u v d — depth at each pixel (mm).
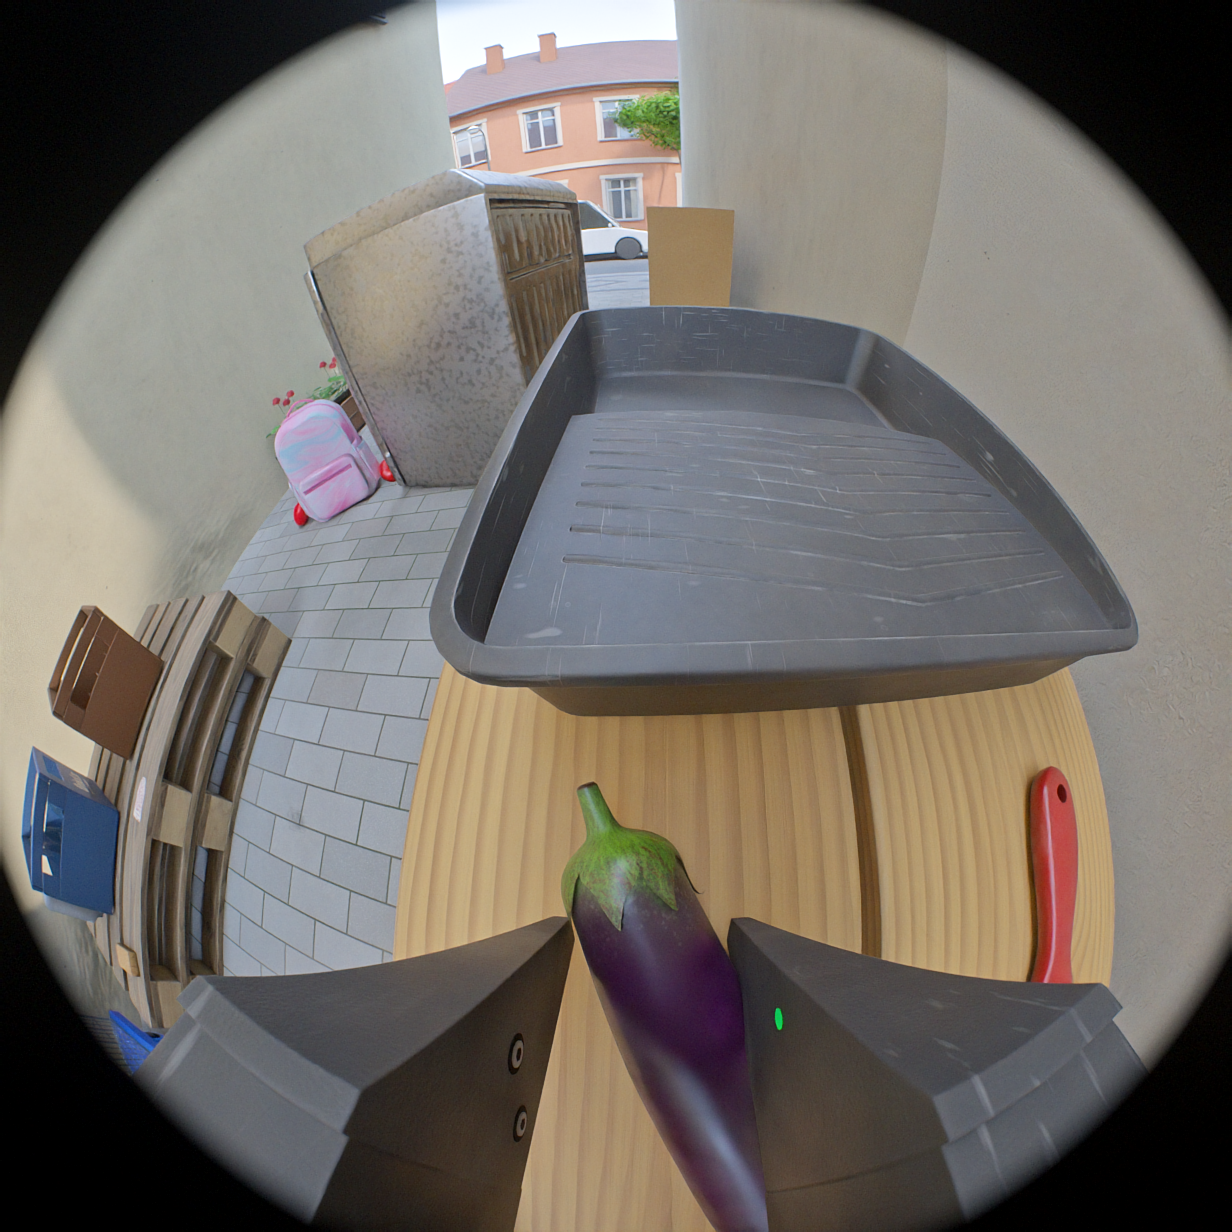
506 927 100
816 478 146
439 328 707
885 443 181
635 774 128
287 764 704
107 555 475
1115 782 108
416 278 580
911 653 75
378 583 999
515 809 122
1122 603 81
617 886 74
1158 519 77
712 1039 54
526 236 640
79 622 319
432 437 1011
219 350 741
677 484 140
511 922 101
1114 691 121
